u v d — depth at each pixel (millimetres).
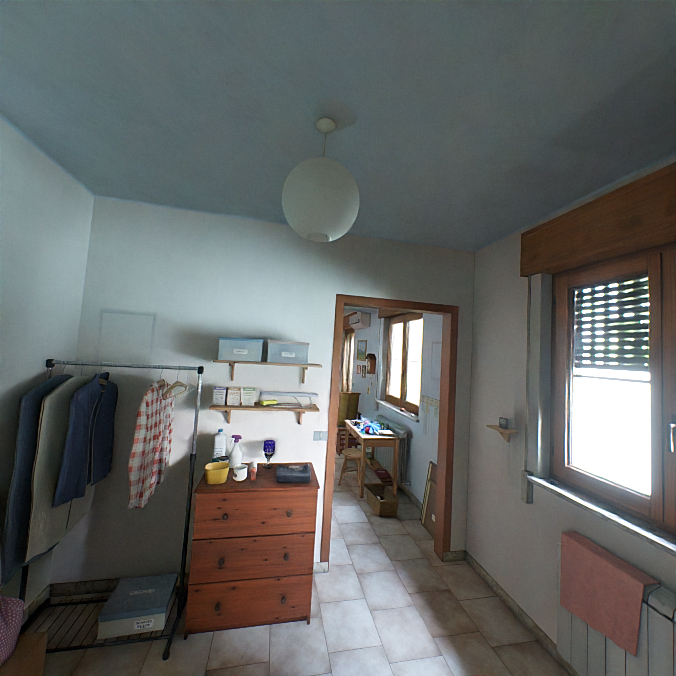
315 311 2347
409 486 3555
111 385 1889
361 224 2277
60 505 1610
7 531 1422
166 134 1423
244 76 1093
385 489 3429
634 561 1376
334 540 2648
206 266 2198
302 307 2328
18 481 1452
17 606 1297
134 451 1579
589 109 1143
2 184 1395
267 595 1757
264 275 2281
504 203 1853
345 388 7744
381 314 4765
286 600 1778
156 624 1656
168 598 1720
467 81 1059
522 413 2043
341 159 1527
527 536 1936
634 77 1008
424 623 1874
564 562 1565
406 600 2042
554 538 1757
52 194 1698
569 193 1704
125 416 2042
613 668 1326
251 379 2223
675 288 1359
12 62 1094
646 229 1374
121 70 1099
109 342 2045
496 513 2206
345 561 2388
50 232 1704
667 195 1307
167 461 2015
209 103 1225
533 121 1215
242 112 1261
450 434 2522
